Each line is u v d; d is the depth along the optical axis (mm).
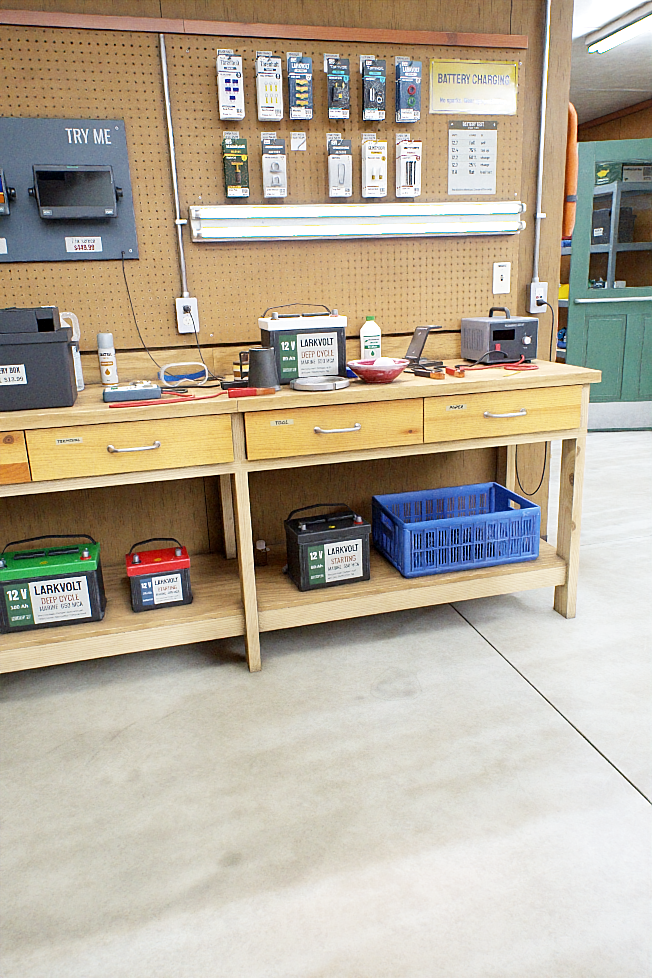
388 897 1502
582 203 5184
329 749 1974
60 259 2387
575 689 2212
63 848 1667
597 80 5014
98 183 2285
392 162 2629
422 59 2542
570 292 5353
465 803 1756
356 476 2907
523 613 2711
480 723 2063
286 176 2522
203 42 2352
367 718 2105
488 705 2146
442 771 1871
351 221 2574
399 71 2477
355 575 2483
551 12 2642
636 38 4130
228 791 1828
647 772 1842
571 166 3087
